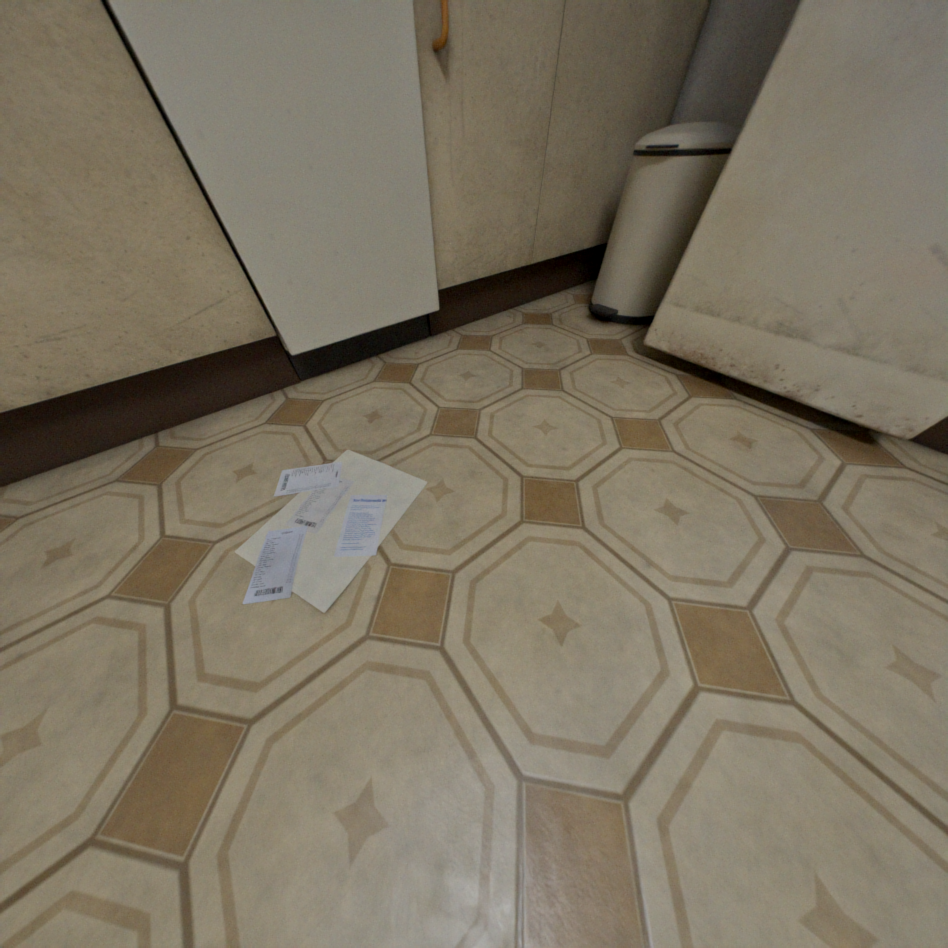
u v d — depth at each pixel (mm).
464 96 603
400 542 474
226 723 330
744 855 259
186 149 434
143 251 477
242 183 484
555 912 243
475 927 240
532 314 1068
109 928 245
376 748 313
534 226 889
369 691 346
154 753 316
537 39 618
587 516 494
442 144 630
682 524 478
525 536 473
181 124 418
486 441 626
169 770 307
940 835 263
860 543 447
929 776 286
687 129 685
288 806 287
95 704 346
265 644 382
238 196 490
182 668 367
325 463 598
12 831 282
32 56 344
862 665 347
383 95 520
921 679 336
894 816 271
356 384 793
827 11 402
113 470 605
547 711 328
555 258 1090
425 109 579
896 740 304
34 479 595
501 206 790
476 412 694
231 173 471
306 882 257
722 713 322
